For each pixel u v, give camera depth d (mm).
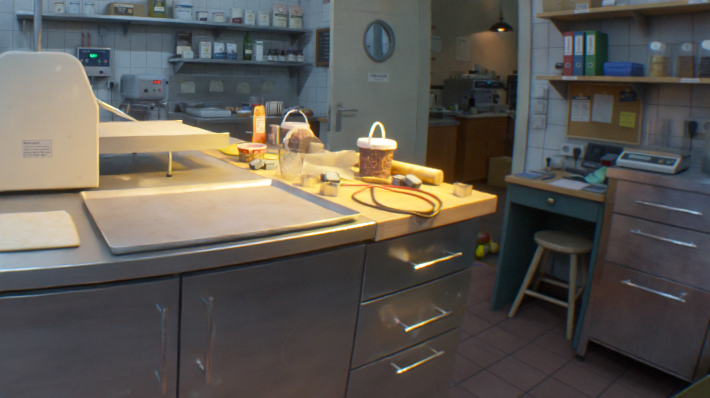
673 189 1186
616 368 1347
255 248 842
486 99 5218
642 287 1230
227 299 863
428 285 1077
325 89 4154
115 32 3916
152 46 4037
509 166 4434
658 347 1159
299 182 1323
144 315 805
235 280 866
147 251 796
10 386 726
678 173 1237
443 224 1036
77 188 1191
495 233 3107
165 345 776
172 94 4120
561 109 2075
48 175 1159
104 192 1155
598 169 1760
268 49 4441
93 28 3850
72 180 1181
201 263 805
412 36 3050
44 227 882
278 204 1105
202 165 1619
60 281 719
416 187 1239
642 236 1278
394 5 2987
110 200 1128
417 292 1063
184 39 4020
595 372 1358
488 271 2450
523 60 2287
